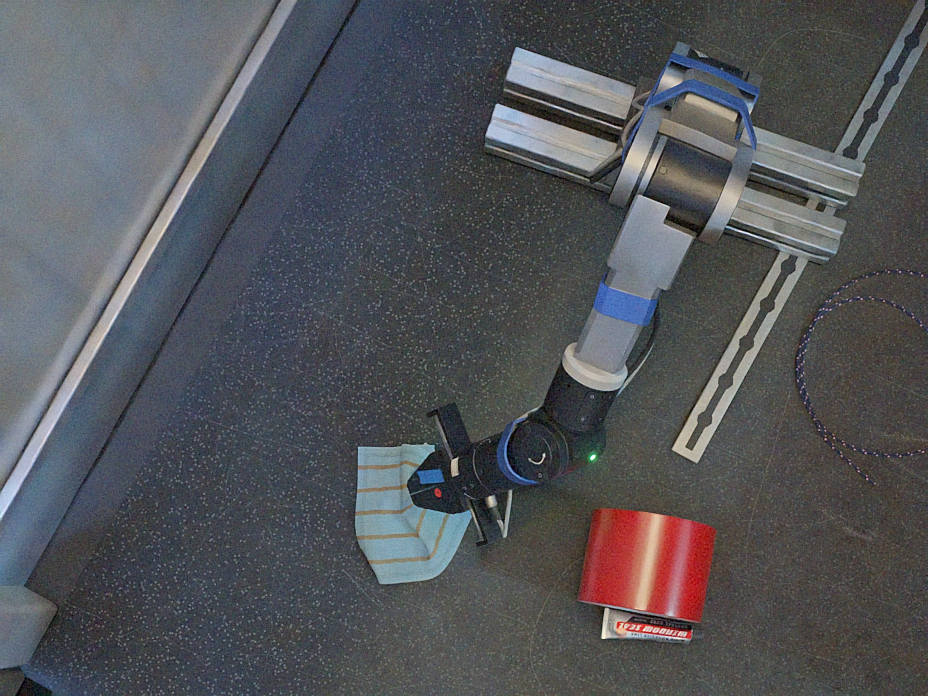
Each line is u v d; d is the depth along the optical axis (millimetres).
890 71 1163
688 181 751
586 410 872
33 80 742
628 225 771
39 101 761
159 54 883
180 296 1199
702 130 773
